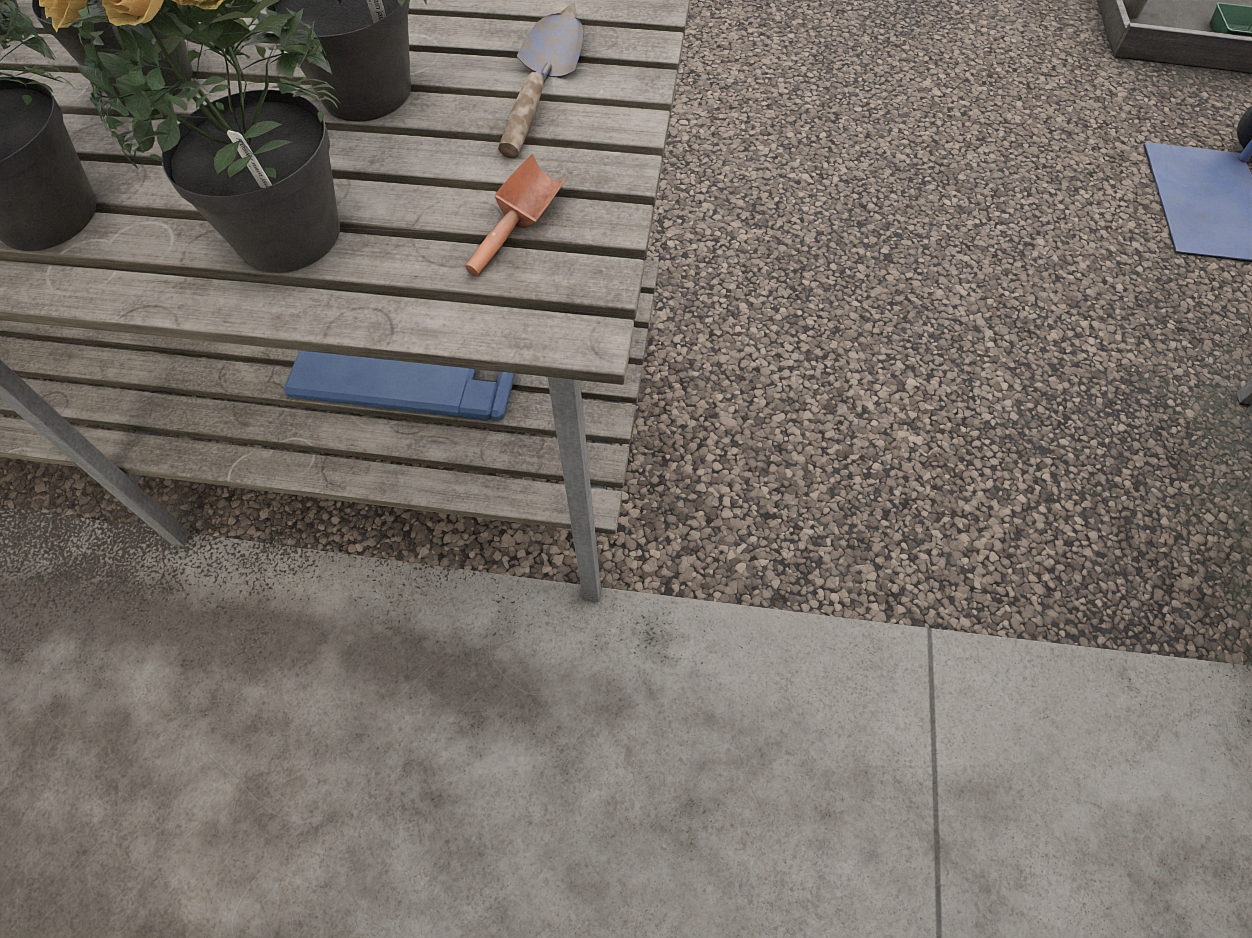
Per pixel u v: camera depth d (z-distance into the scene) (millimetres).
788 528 1577
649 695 1418
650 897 1259
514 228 944
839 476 1634
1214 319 1834
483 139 1039
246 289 902
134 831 1307
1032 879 1264
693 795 1335
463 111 1052
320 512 1602
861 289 1880
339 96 1003
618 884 1269
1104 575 1522
